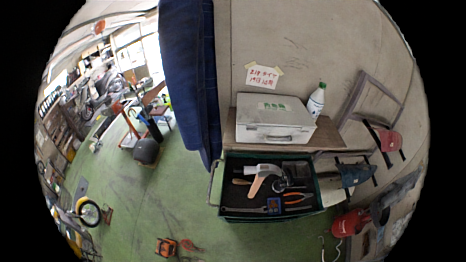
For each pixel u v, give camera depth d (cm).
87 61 140.3
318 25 25.6
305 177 67.9
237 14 29.0
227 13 28.6
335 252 58.8
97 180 119.4
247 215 54.7
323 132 46.6
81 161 135.6
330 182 91.1
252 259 78.3
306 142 41.9
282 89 49.7
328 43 29.8
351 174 53.8
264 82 48.3
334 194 78.1
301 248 79.0
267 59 41.0
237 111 40.9
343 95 44.8
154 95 180.3
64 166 94.8
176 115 40.7
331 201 77.2
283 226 102.6
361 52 25.2
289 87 48.4
